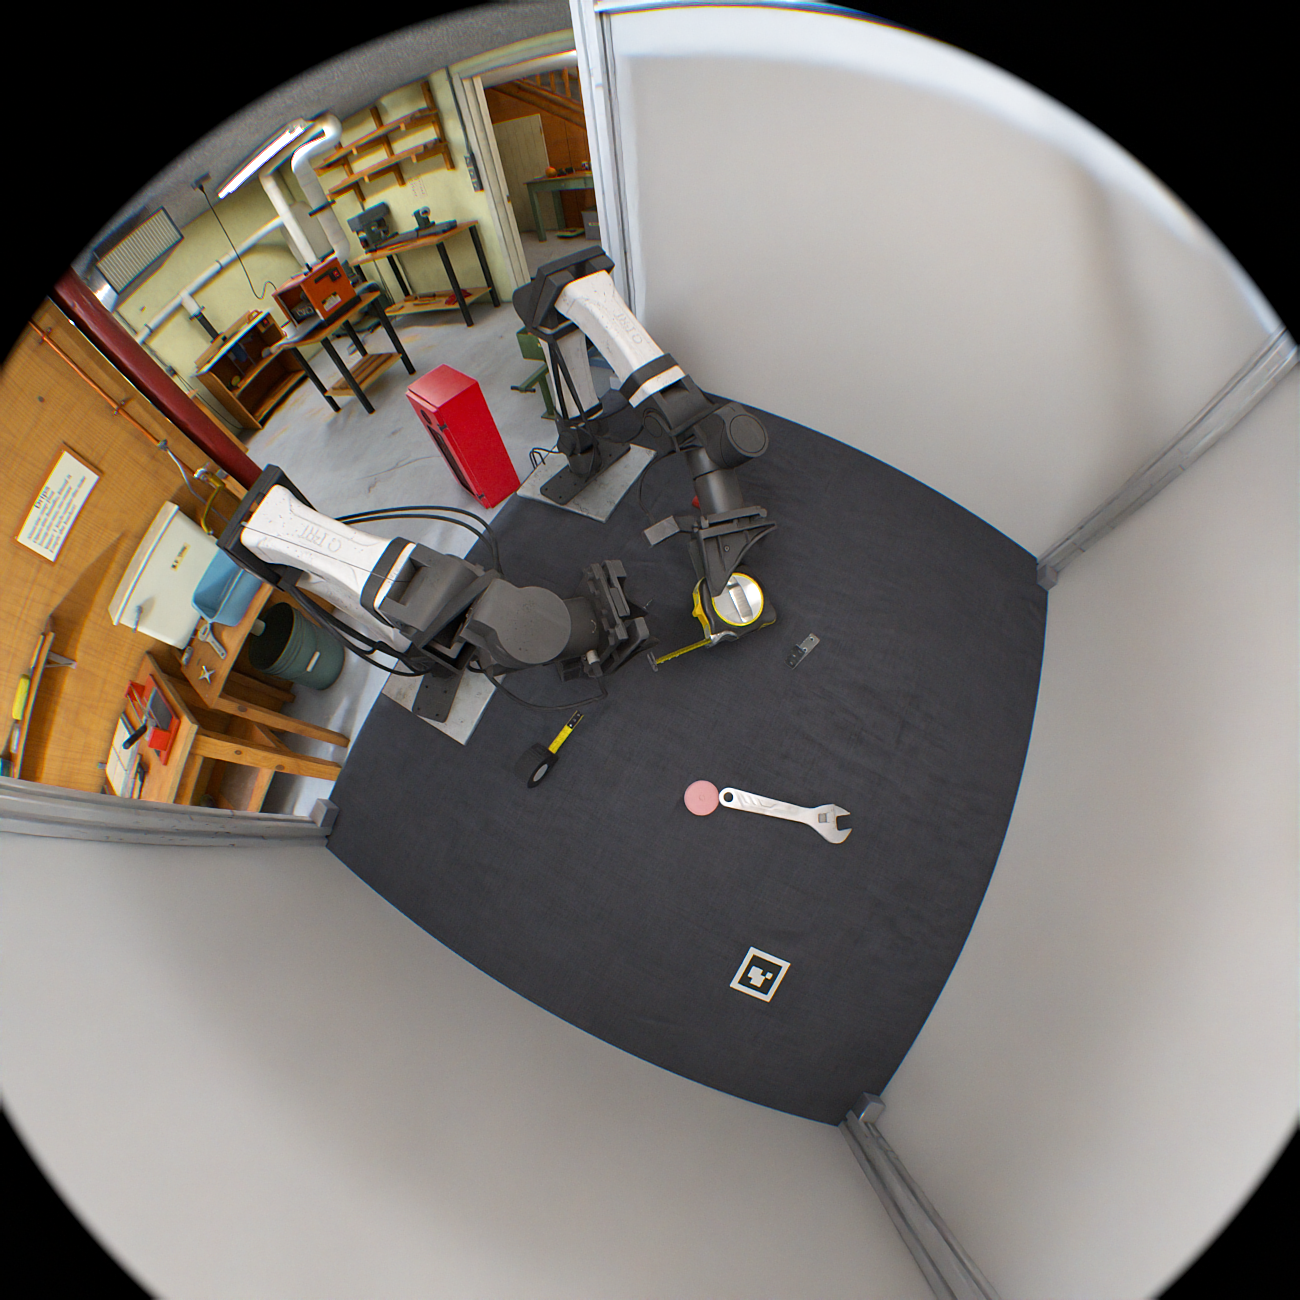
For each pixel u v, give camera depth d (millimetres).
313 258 1355
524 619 294
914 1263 190
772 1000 568
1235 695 196
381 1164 185
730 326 609
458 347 2127
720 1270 191
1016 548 704
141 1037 117
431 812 642
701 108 175
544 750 607
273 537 264
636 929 598
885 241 314
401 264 1874
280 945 344
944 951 565
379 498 1830
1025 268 223
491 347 2089
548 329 405
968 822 604
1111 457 384
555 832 630
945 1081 415
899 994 556
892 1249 219
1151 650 358
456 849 629
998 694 644
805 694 656
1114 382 273
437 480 1823
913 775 624
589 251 302
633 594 700
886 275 372
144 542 644
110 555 566
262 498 266
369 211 1167
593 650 408
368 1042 309
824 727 645
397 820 641
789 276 454
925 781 621
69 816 165
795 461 752
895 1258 203
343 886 562
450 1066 349
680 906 603
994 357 396
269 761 1134
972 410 515
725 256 458
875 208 266
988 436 541
